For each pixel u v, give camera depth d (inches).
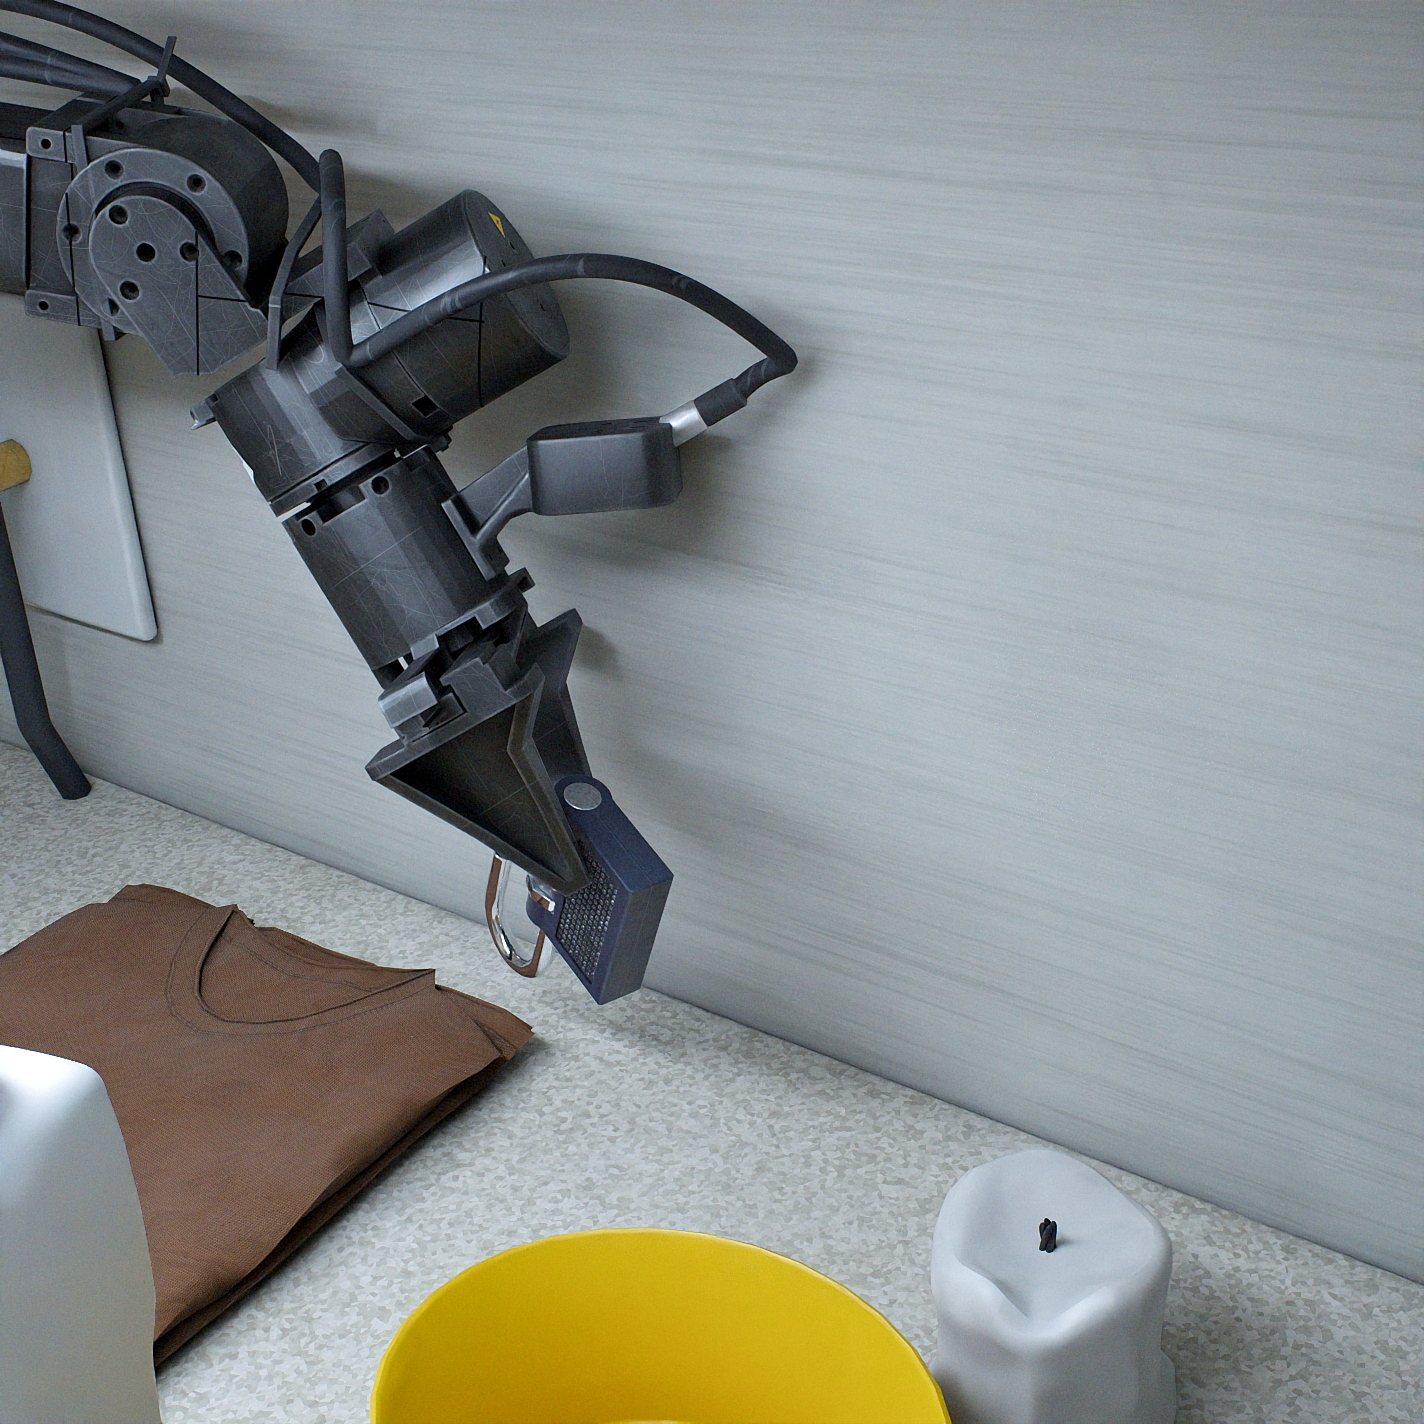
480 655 25.73
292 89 30.99
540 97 28.18
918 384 26.33
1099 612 26.06
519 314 25.63
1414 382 22.44
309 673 36.54
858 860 30.30
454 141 29.45
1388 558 23.43
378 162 30.52
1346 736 24.65
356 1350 27.08
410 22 29.06
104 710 41.11
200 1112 30.41
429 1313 23.75
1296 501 23.83
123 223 24.98
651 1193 29.50
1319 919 25.91
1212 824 26.30
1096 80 23.26
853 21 24.82
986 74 24.04
